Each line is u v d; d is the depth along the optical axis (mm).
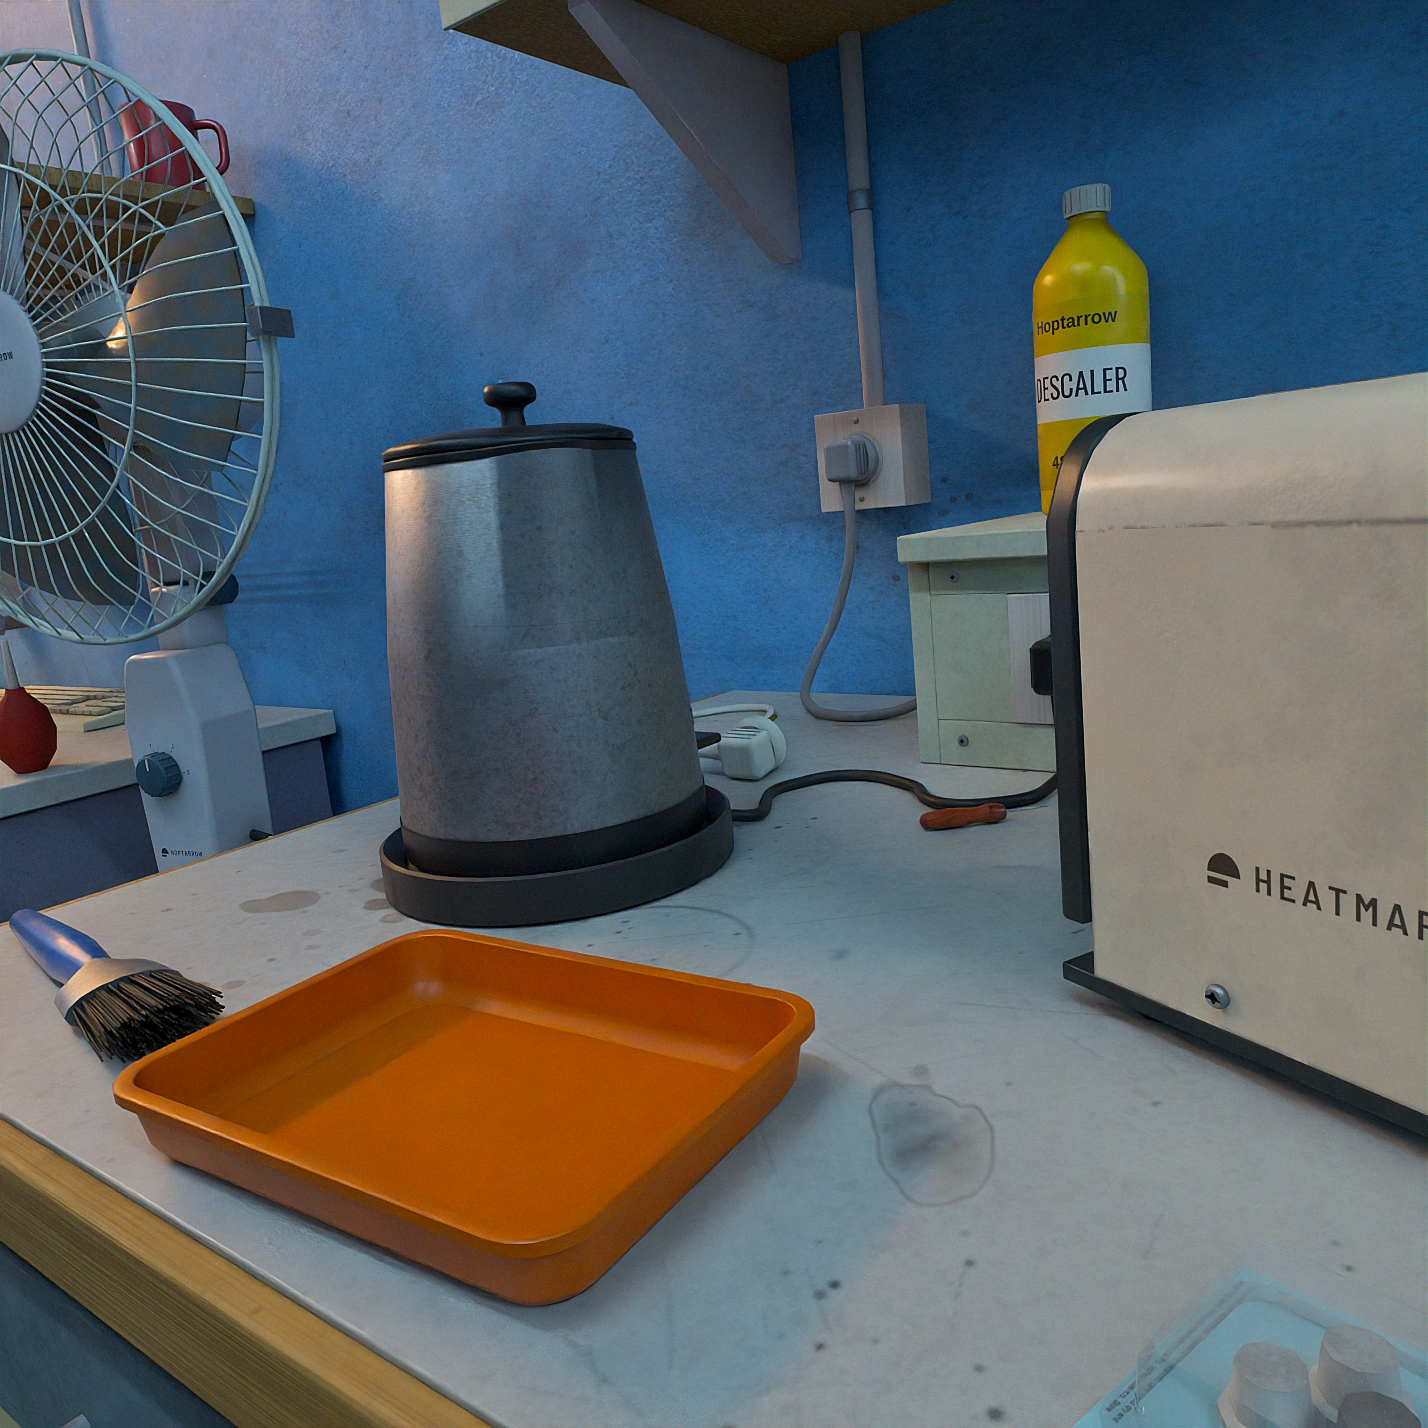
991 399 830
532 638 480
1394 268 667
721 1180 293
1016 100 777
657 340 1002
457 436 484
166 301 778
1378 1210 258
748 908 482
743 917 472
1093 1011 363
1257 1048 307
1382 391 264
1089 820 346
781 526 963
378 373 1239
